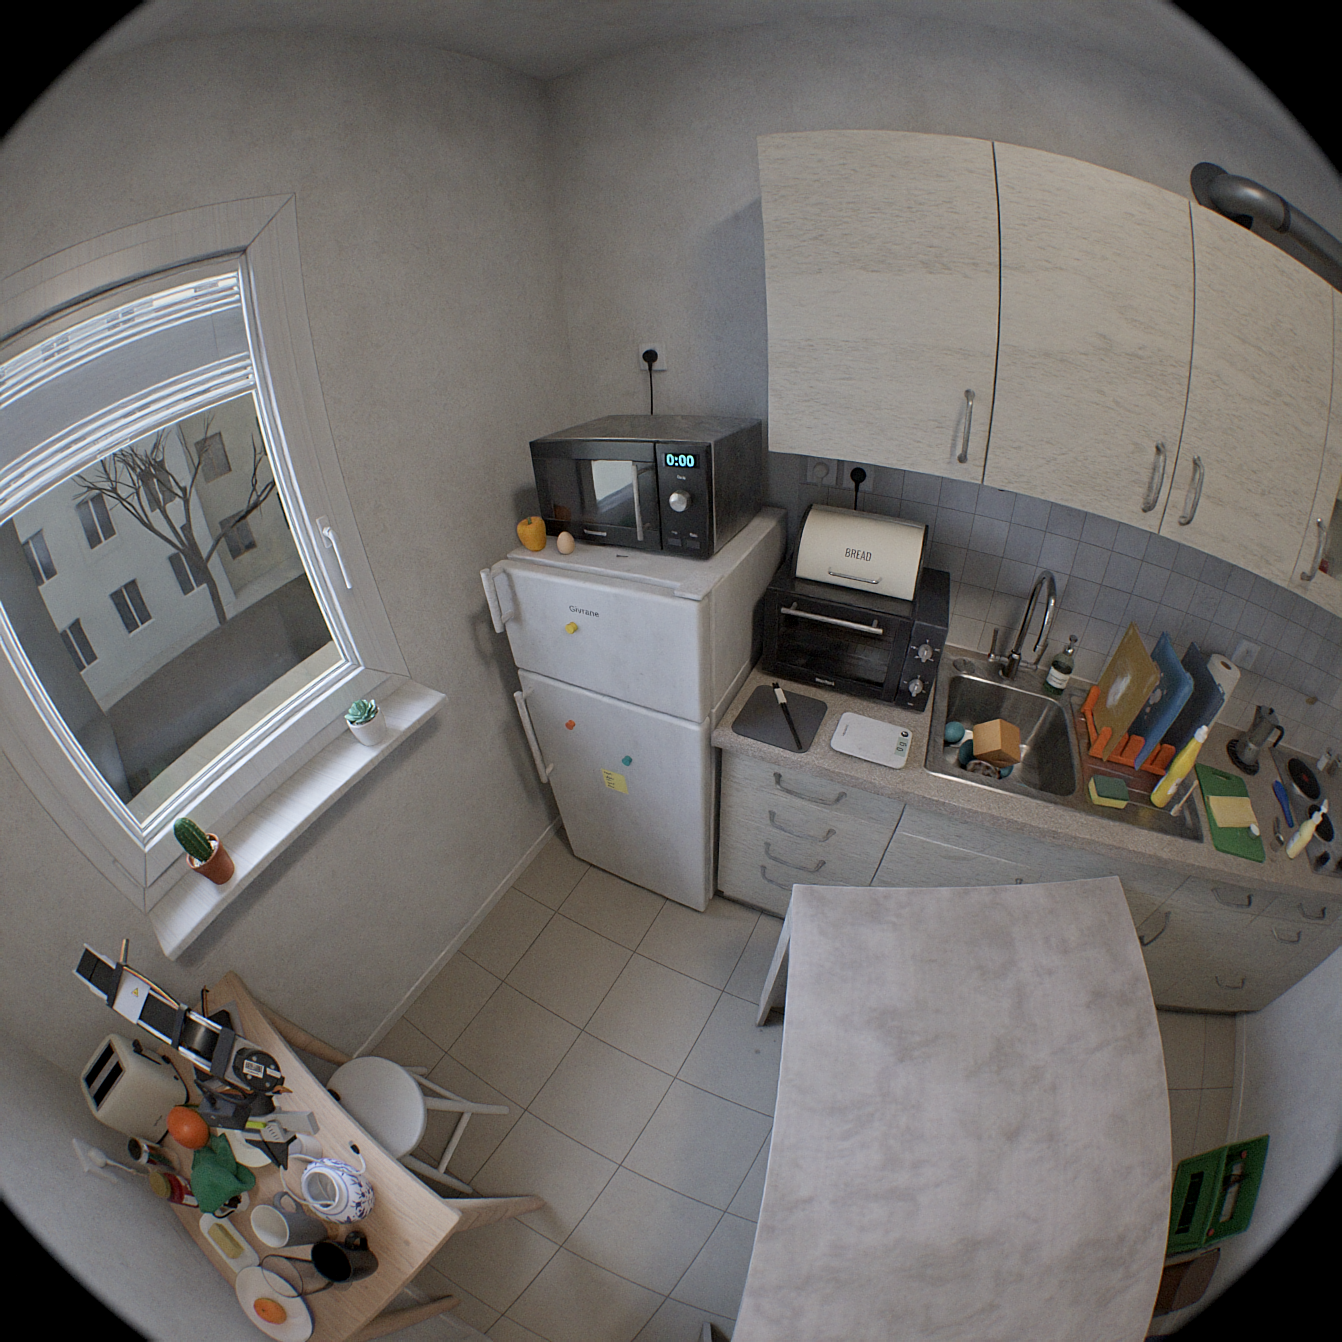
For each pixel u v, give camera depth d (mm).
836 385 867
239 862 760
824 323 804
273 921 930
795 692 1234
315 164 522
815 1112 583
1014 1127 467
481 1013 1395
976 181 491
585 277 1237
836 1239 392
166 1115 411
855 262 703
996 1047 599
